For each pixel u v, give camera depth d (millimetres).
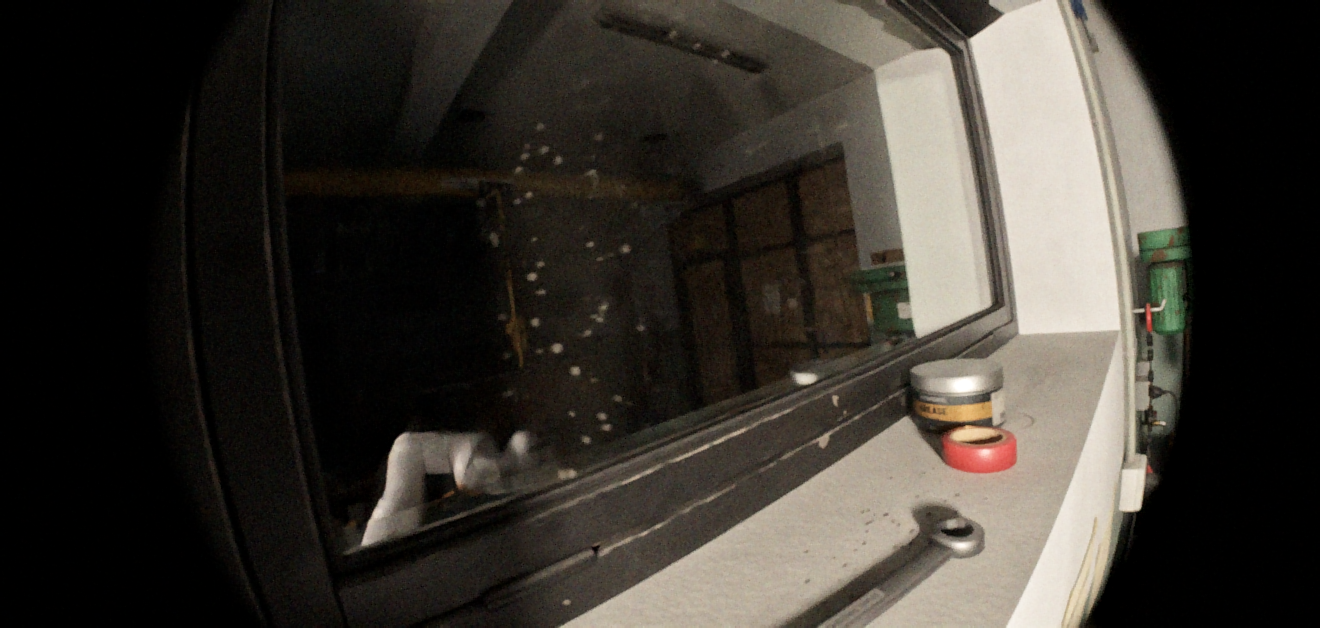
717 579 249
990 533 241
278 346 164
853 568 238
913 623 187
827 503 318
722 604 227
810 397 380
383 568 182
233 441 150
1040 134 742
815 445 367
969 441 358
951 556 223
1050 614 242
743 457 320
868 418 423
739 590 236
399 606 181
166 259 136
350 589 170
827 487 343
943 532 247
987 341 672
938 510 279
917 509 286
